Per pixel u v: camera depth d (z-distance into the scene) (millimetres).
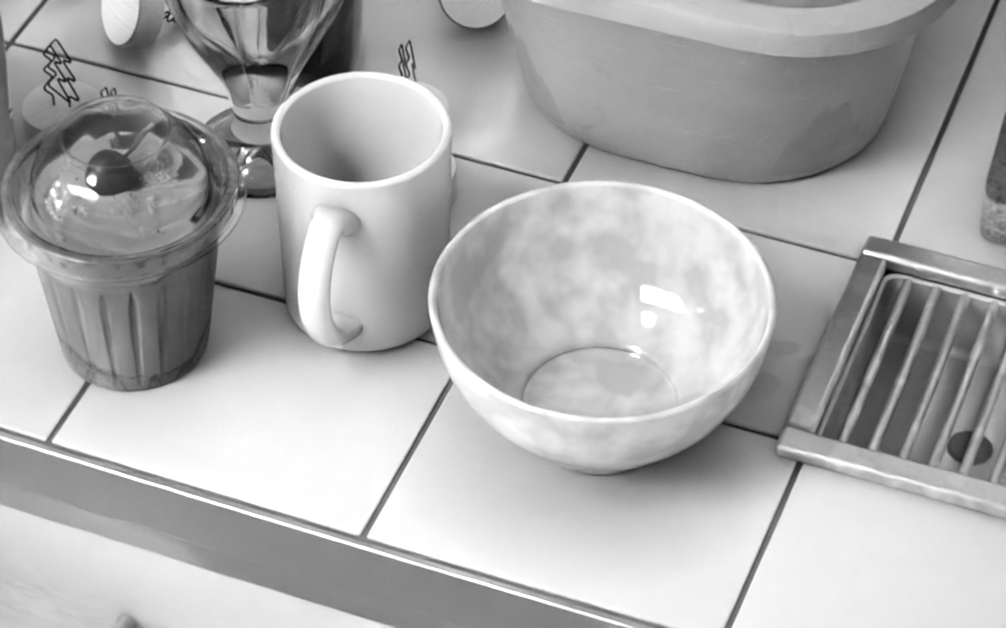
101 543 1352
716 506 1292
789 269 1404
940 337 1414
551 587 1258
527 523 1285
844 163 1461
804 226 1426
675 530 1282
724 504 1293
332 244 1290
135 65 1518
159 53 1525
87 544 1356
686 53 1389
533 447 1259
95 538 1351
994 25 1543
